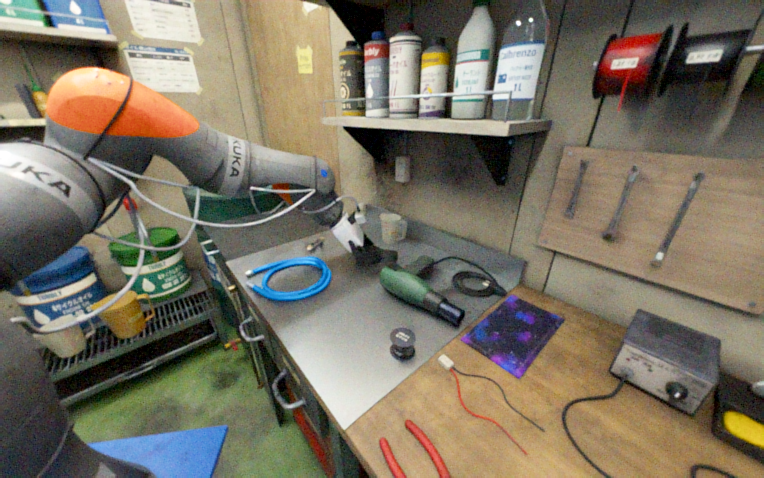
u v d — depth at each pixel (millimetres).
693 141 463
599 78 446
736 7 397
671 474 365
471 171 791
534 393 470
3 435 235
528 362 524
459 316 616
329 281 767
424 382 491
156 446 494
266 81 1643
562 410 443
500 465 376
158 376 1475
